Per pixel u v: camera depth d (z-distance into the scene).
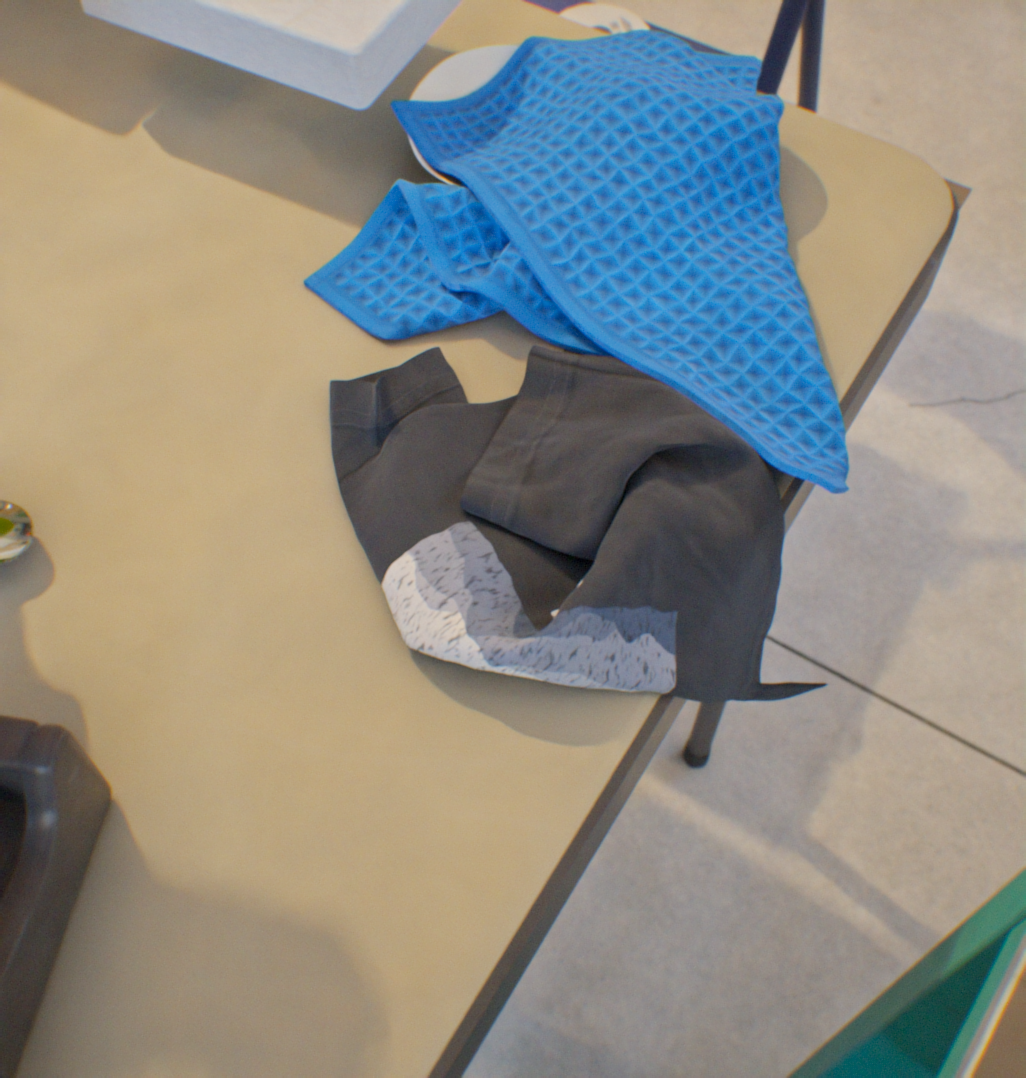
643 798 1.148
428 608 0.430
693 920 1.086
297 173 0.583
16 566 0.462
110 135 0.599
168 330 0.528
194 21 0.548
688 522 0.440
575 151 0.536
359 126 0.602
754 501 0.460
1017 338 1.465
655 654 0.431
